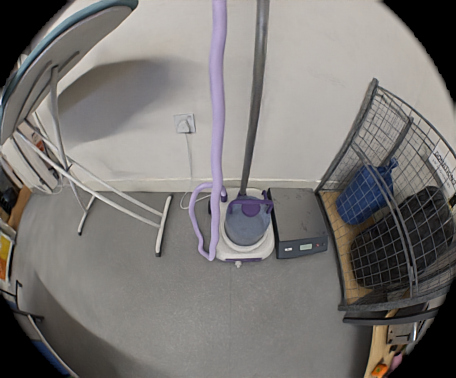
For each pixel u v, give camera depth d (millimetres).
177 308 473
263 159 678
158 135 560
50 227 601
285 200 750
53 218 666
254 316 456
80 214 736
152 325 398
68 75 188
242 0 135
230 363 296
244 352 336
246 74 363
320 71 302
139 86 366
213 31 118
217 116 219
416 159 256
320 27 158
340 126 469
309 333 354
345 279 458
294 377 181
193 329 413
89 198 836
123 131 517
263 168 729
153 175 776
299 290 512
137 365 209
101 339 244
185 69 343
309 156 641
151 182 801
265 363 282
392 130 367
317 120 473
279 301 491
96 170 712
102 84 309
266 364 277
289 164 696
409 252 144
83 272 481
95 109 388
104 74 278
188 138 583
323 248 597
